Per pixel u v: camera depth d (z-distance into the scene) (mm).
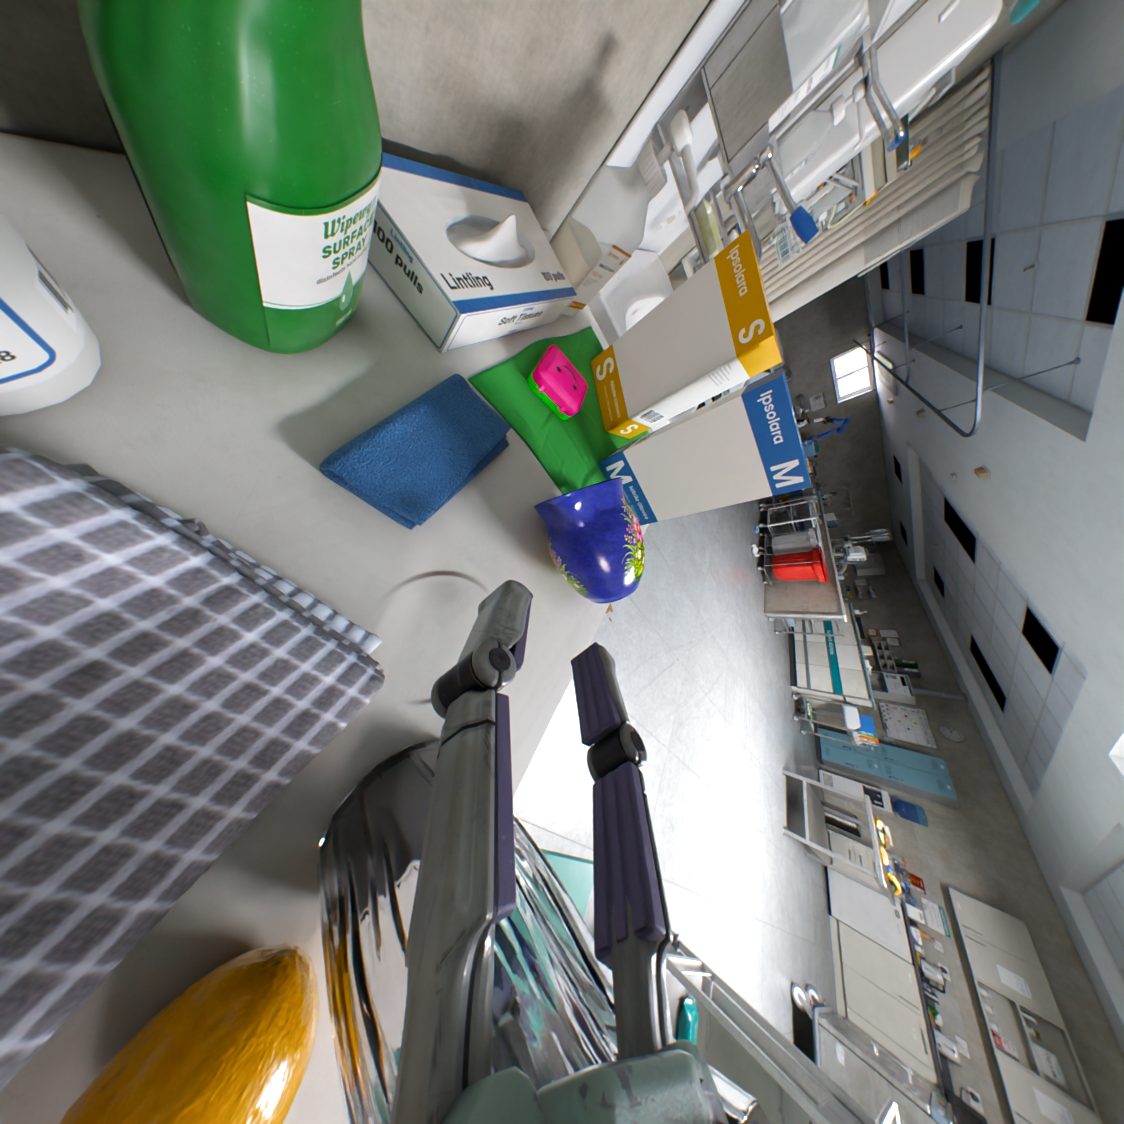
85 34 77
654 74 294
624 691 1613
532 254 297
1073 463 1872
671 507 373
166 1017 100
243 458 152
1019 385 2389
